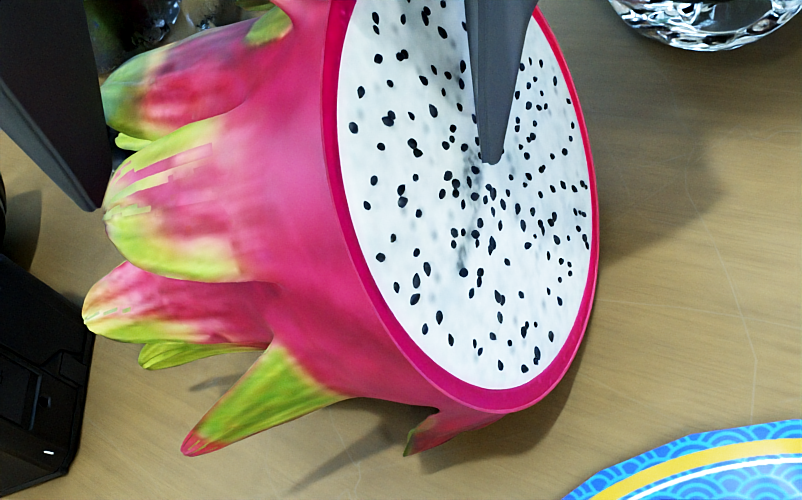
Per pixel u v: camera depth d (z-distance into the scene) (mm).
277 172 106
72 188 123
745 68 183
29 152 116
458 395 119
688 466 135
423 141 119
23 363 200
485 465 155
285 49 111
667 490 135
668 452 138
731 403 140
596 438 148
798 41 181
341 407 178
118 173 114
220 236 110
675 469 136
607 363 156
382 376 117
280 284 113
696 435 138
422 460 162
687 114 183
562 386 157
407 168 115
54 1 121
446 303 119
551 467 149
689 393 145
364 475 166
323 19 105
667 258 163
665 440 142
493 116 113
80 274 255
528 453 152
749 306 149
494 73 106
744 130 173
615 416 149
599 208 179
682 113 184
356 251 104
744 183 165
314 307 112
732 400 141
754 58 184
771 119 172
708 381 145
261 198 108
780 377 139
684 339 152
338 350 117
